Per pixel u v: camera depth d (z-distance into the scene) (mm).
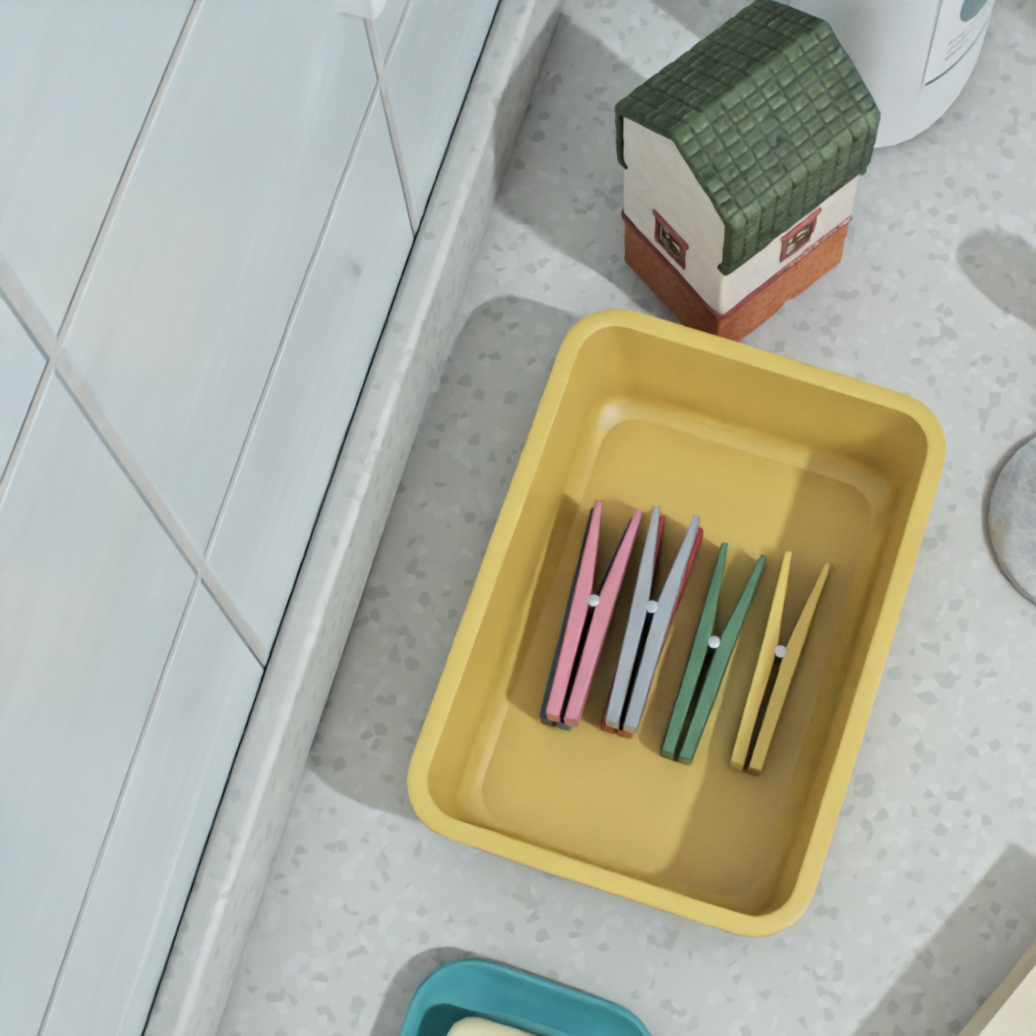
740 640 688
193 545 537
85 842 512
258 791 633
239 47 465
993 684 682
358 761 685
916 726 679
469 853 674
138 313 449
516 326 729
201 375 505
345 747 686
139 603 505
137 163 423
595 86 757
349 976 663
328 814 680
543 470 666
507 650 686
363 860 675
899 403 655
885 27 659
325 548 655
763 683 671
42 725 458
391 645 696
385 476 685
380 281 660
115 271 428
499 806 675
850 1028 650
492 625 657
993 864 663
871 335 722
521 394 721
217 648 587
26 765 454
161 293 460
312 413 621
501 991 653
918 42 668
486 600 643
